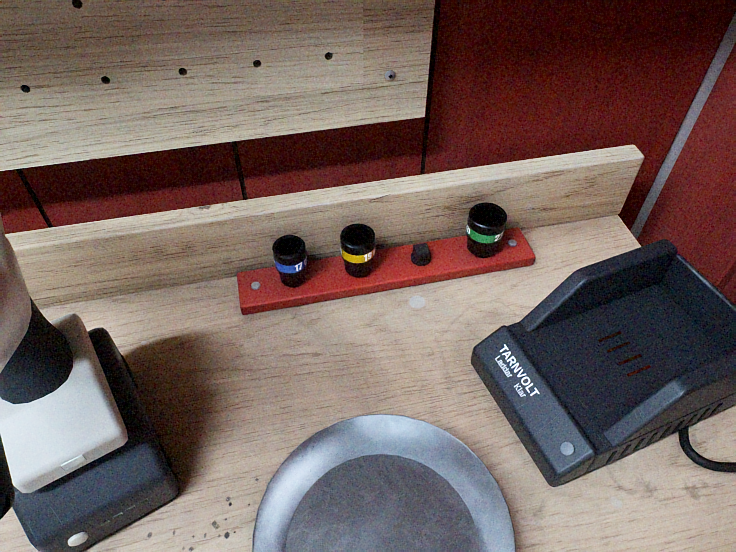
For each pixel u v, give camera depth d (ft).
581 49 1.583
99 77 1.252
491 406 1.405
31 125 1.297
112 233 1.460
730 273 1.834
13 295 0.682
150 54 1.240
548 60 1.585
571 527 1.220
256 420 1.376
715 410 1.332
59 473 1.067
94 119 1.320
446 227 1.716
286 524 1.167
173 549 1.186
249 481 1.280
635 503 1.254
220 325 1.558
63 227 1.473
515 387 1.334
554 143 1.817
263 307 1.569
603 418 1.259
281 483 1.167
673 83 1.746
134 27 1.192
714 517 1.236
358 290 1.606
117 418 1.100
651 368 1.343
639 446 1.291
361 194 1.564
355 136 1.628
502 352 1.384
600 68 1.644
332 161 1.674
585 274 1.357
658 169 2.018
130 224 1.482
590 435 1.233
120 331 1.543
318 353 1.502
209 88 1.327
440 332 1.548
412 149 1.708
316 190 1.574
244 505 1.245
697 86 1.776
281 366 1.475
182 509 1.239
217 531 1.210
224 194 1.675
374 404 1.406
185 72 1.298
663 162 2.012
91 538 1.161
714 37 1.654
